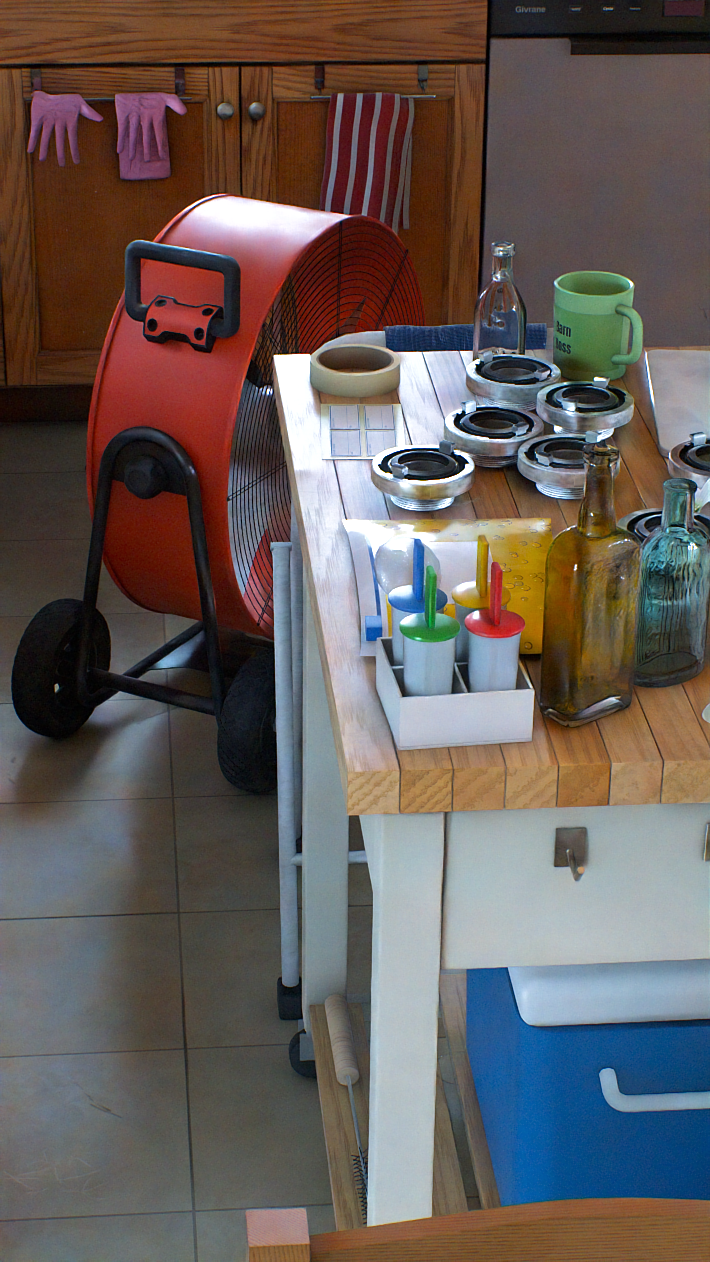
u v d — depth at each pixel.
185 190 4.625
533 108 4.615
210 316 3.437
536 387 2.486
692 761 1.880
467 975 2.799
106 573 4.267
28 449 4.759
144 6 4.457
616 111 4.632
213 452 3.443
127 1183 2.820
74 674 3.659
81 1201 2.791
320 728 2.769
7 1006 3.125
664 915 1.990
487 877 1.958
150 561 3.591
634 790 1.887
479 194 4.672
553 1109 2.415
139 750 3.715
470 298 4.763
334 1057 2.808
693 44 4.554
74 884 3.381
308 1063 2.990
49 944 3.250
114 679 3.672
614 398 2.453
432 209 4.686
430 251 4.723
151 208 4.634
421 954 1.978
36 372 4.749
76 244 4.652
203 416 3.444
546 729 1.924
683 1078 2.411
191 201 4.635
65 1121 2.919
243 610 3.585
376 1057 2.021
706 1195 2.484
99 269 4.678
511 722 1.891
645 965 2.376
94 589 3.589
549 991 2.349
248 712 3.482
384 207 4.595
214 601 3.512
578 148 4.657
